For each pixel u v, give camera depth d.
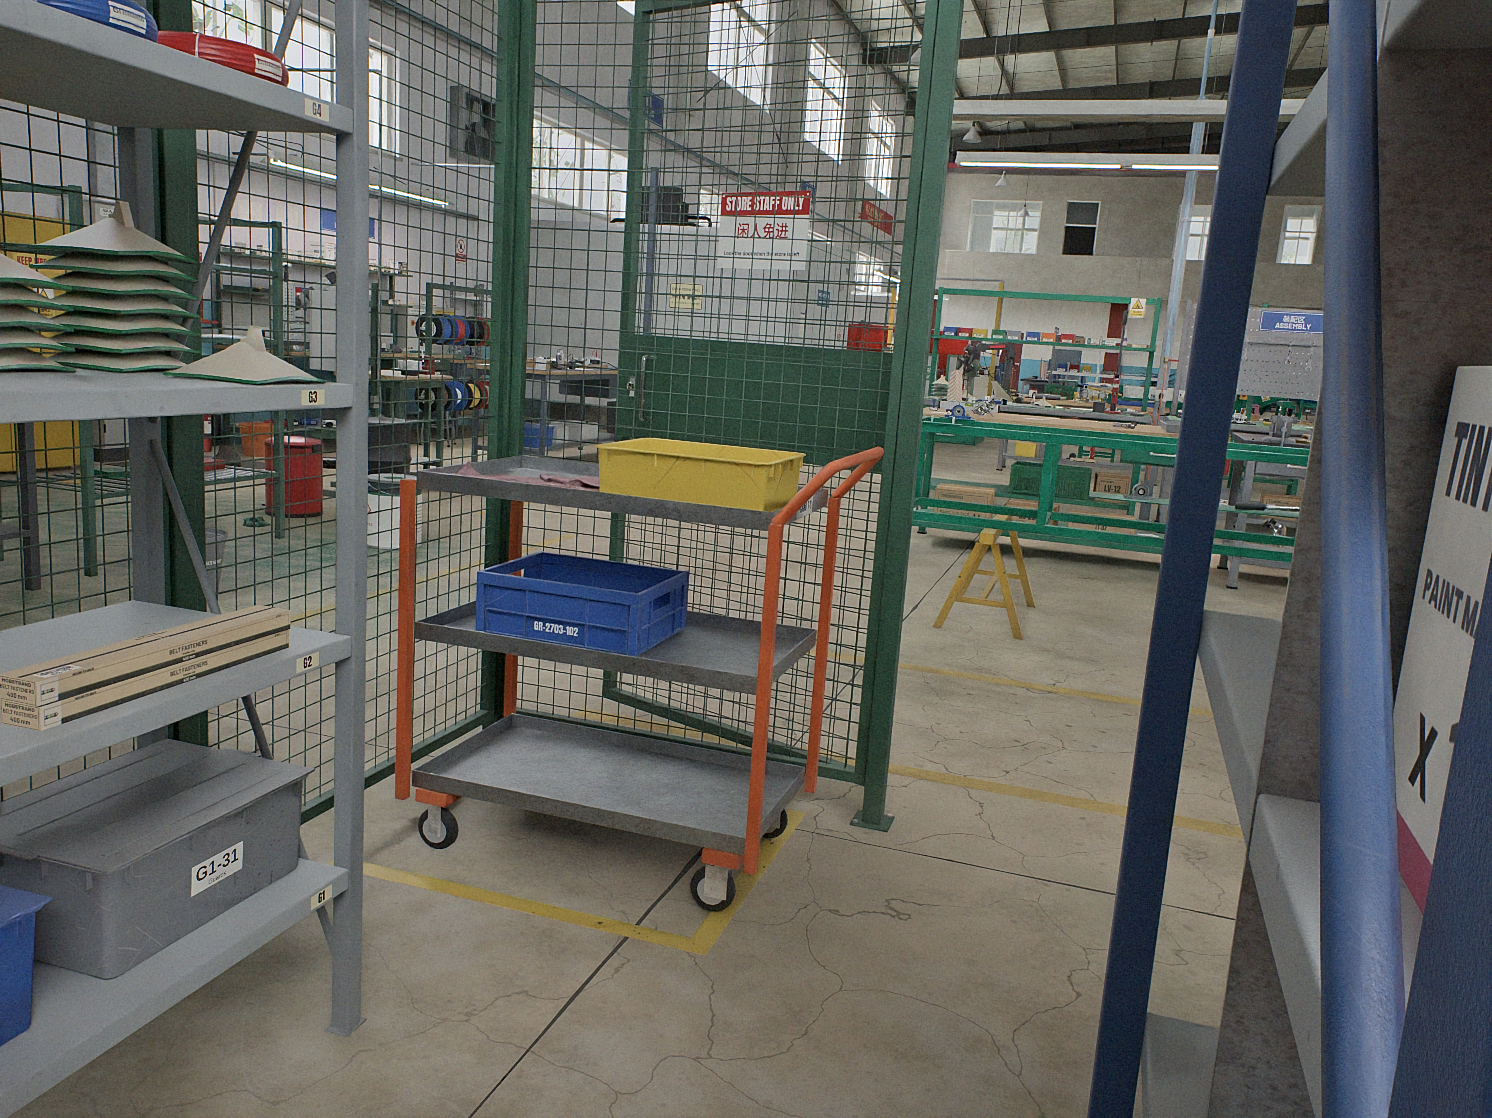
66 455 7.787
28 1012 1.443
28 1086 1.368
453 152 12.387
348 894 1.920
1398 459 0.499
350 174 1.711
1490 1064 0.126
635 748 2.945
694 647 2.634
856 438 2.957
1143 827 0.950
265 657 1.694
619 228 13.602
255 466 8.661
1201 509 0.898
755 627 2.791
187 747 1.936
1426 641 0.462
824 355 2.992
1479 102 0.471
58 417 1.289
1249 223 0.858
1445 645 0.437
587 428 10.451
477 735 2.883
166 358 1.733
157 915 1.616
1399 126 0.480
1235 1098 0.563
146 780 1.792
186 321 1.857
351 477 1.793
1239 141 0.852
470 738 2.851
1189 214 8.753
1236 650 0.808
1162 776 0.939
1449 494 0.457
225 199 1.798
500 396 3.080
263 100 1.522
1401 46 0.471
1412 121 0.479
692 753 2.897
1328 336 0.351
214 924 1.715
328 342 7.356
